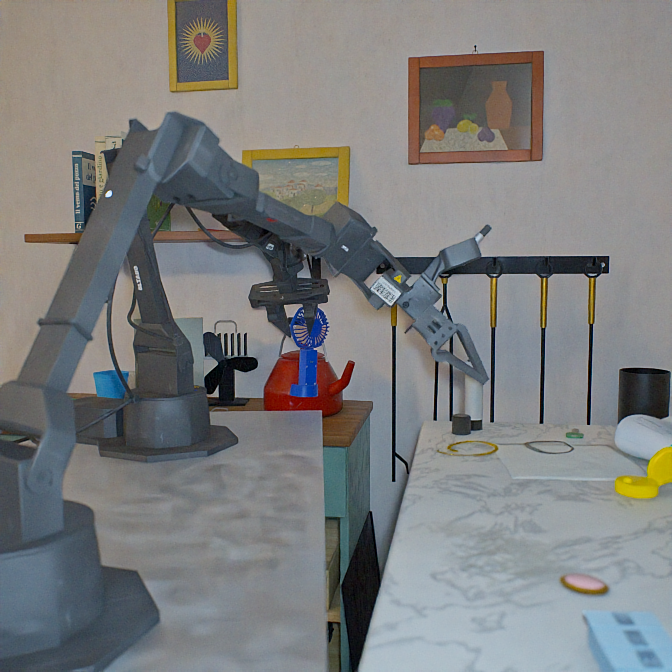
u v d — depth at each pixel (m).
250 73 1.748
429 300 0.914
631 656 0.390
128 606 0.578
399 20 1.678
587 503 0.703
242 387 1.828
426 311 0.854
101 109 1.821
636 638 0.409
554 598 0.506
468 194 1.690
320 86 1.723
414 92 1.671
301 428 1.232
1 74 1.857
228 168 0.663
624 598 0.505
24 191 1.877
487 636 0.456
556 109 1.639
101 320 1.875
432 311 0.853
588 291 1.604
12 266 1.903
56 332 0.576
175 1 1.750
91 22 1.803
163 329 1.081
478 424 1.007
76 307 0.576
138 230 1.034
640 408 1.542
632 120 1.614
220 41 1.742
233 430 1.221
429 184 1.702
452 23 1.659
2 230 1.898
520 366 1.707
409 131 1.682
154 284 1.075
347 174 1.699
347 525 1.448
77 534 0.537
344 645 1.473
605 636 0.412
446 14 1.659
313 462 1.024
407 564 0.566
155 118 1.799
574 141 1.639
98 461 1.035
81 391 1.904
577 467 0.823
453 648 0.442
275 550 0.712
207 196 0.682
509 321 1.702
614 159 1.628
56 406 0.544
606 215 1.643
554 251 1.669
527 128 1.643
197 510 0.829
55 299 0.597
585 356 1.680
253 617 0.578
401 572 0.552
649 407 1.536
